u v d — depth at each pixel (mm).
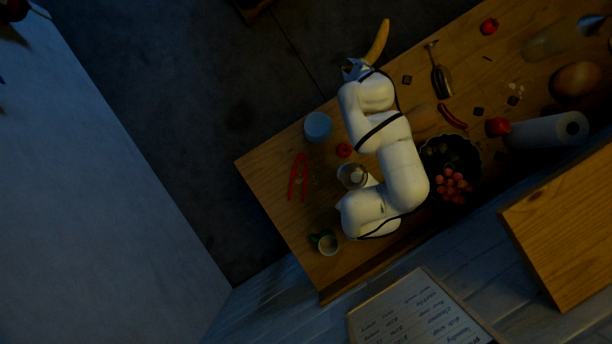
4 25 1395
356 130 516
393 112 522
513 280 583
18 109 1182
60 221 1061
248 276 1915
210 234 1895
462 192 969
